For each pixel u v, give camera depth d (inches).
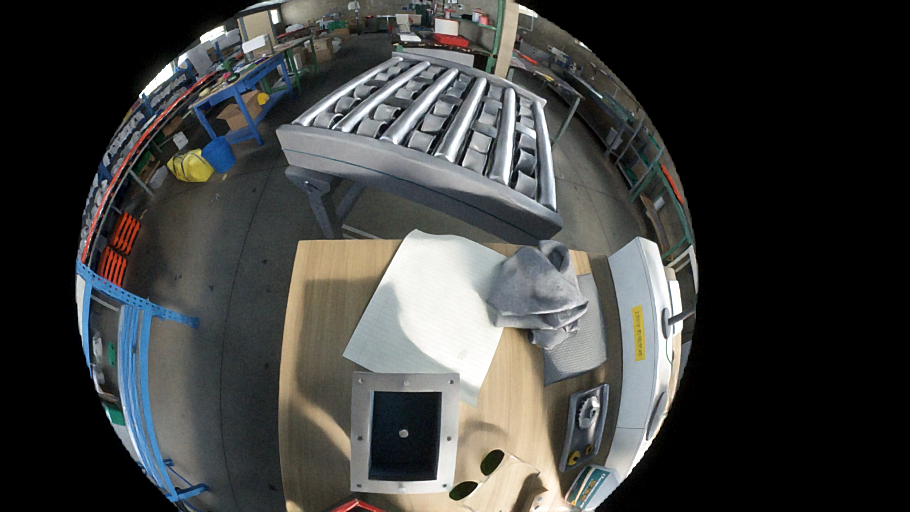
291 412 11.82
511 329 13.11
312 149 23.81
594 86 55.29
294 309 14.08
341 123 21.73
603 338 12.20
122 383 20.68
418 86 26.75
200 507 22.77
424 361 12.69
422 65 30.29
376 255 15.17
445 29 35.20
